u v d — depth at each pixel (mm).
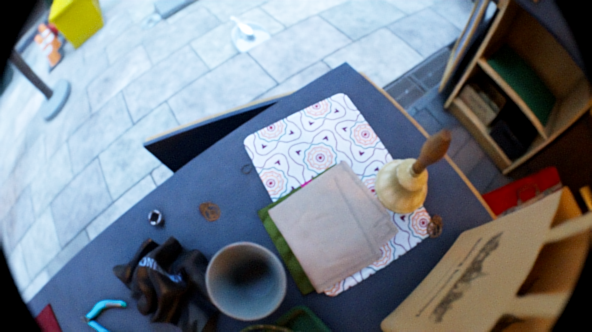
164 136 542
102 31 2031
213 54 1708
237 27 1727
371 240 356
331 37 1713
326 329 301
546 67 938
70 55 1967
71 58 1940
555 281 158
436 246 352
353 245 353
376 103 445
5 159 1555
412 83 1546
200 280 312
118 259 362
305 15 1816
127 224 385
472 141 1383
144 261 307
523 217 202
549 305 84
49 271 1165
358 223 364
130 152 1462
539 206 181
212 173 412
